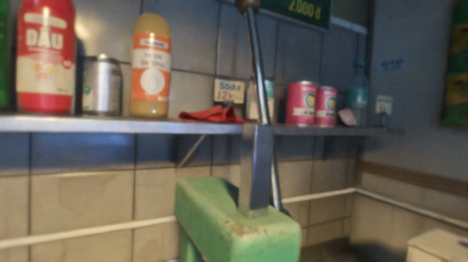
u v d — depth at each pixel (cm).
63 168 51.5
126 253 59.0
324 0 82.2
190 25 62.5
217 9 65.7
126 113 56.7
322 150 89.7
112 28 54.0
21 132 47.7
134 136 57.9
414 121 81.6
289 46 78.6
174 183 63.5
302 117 61.6
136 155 58.5
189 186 30.4
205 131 42.7
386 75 90.1
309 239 89.9
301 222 87.2
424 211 76.5
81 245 54.2
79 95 51.9
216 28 66.0
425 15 79.5
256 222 21.0
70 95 39.8
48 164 50.2
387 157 89.1
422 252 45.4
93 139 53.8
